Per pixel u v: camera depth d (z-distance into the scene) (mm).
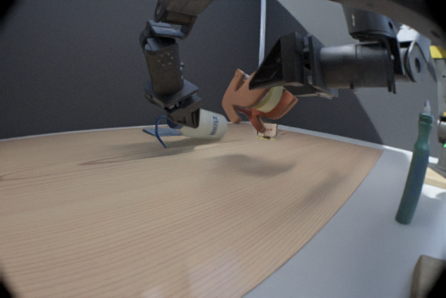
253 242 182
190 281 131
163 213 221
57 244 138
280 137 771
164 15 326
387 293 102
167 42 355
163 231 189
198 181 318
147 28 399
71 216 184
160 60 363
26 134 540
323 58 266
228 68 1104
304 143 689
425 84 642
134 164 369
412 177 189
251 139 688
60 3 497
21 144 428
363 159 521
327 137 901
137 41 754
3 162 286
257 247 175
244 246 176
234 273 142
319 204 259
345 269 141
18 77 476
